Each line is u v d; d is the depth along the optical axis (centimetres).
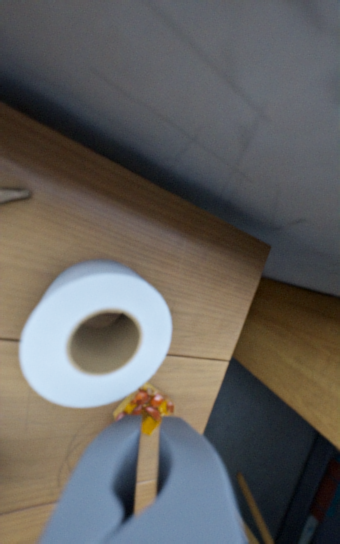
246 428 164.7
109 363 12.5
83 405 11.5
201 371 23.0
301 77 7.0
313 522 218.9
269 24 5.9
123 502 10.0
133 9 6.8
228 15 6.1
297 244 27.0
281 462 200.5
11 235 13.4
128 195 16.1
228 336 23.8
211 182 17.6
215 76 8.1
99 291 10.7
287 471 209.5
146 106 11.1
